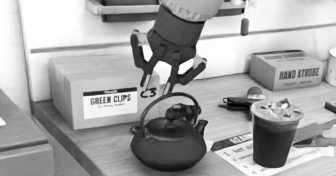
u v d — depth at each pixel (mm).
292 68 1318
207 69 1319
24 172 756
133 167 928
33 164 759
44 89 1086
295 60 1359
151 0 1104
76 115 1000
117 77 1014
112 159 941
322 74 1476
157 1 1113
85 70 1019
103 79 997
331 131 1166
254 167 984
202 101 1208
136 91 1045
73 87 973
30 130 787
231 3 1220
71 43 1078
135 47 917
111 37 1124
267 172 975
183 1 825
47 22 1033
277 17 1389
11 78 1069
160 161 892
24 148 754
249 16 1329
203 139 955
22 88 1090
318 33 1514
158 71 1232
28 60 1046
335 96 1348
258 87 1242
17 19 1028
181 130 920
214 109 1180
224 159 995
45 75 1075
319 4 1465
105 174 900
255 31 1361
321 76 1386
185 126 935
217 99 1230
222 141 1055
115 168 917
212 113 1161
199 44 1271
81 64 1041
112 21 1079
